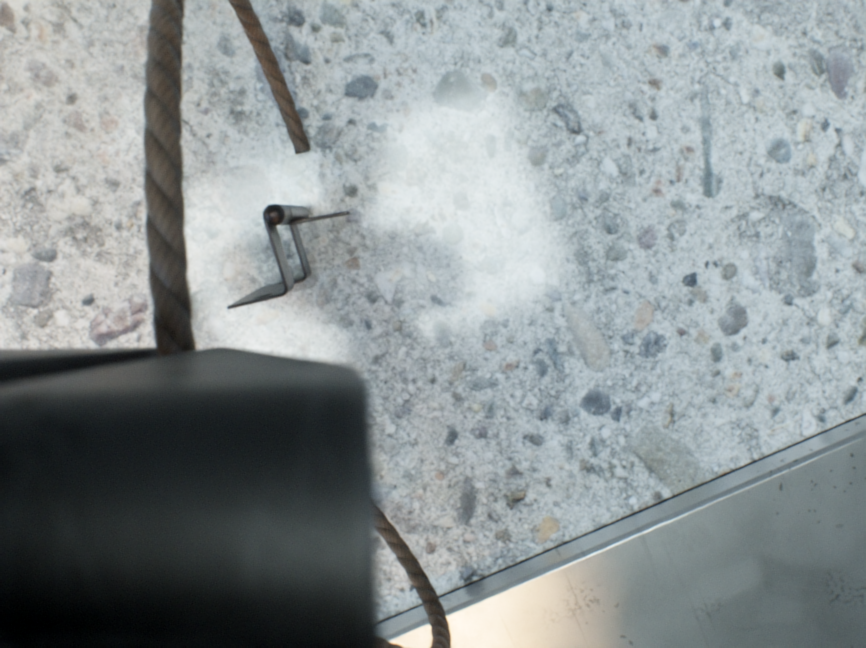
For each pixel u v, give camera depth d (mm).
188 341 94
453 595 239
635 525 235
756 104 228
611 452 240
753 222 233
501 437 237
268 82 207
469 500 239
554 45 222
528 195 227
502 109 223
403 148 223
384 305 229
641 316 234
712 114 227
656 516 235
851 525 236
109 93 216
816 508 234
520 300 231
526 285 231
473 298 231
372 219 225
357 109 221
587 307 233
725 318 236
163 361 61
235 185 222
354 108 221
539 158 226
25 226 220
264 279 226
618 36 222
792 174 231
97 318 225
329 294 228
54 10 212
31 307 223
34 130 216
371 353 231
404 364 232
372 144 222
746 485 232
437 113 222
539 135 225
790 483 232
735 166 230
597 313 234
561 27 221
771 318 237
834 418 243
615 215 230
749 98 227
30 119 216
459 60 221
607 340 235
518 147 225
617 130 226
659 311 235
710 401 240
